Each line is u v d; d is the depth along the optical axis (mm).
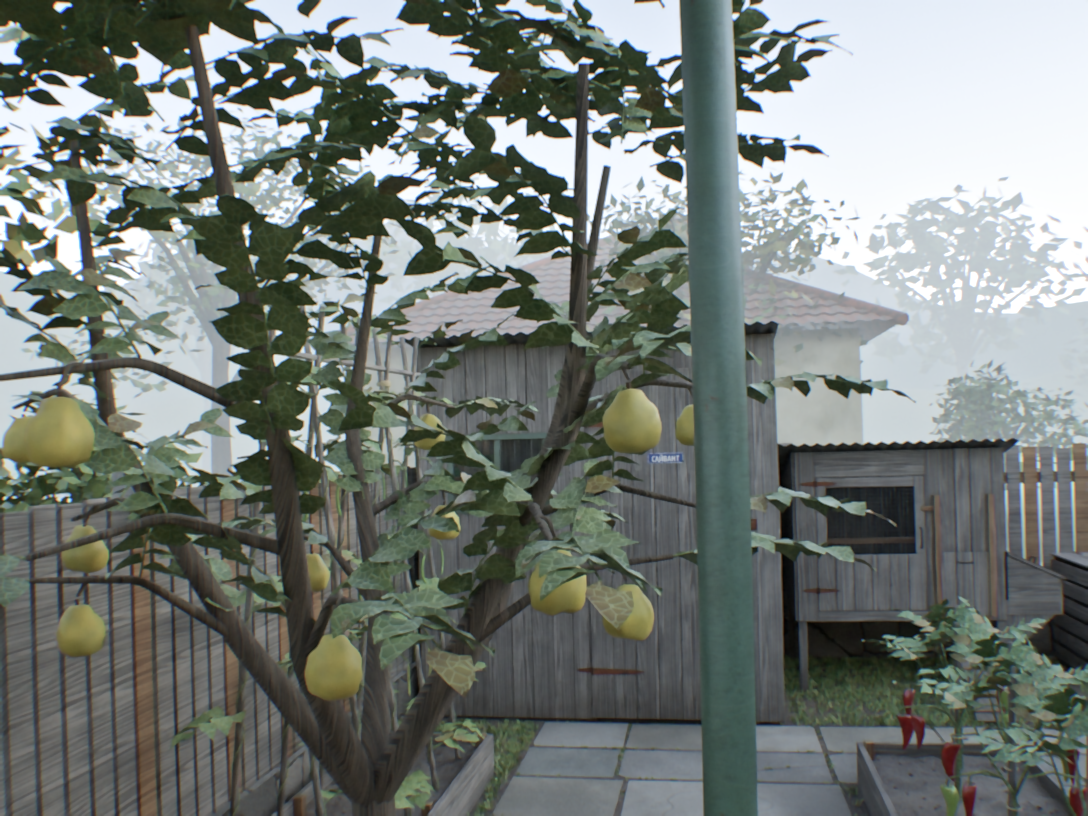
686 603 5351
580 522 1860
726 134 812
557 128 2365
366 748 1960
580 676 5463
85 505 2763
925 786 3906
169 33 1455
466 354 5629
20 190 5231
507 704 5531
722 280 807
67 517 2673
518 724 5373
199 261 15069
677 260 1787
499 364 5595
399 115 2543
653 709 5365
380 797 1869
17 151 6458
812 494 5935
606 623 1751
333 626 1241
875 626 6819
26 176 5549
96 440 1534
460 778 4020
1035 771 3941
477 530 5590
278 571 3997
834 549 1773
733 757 793
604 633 5424
